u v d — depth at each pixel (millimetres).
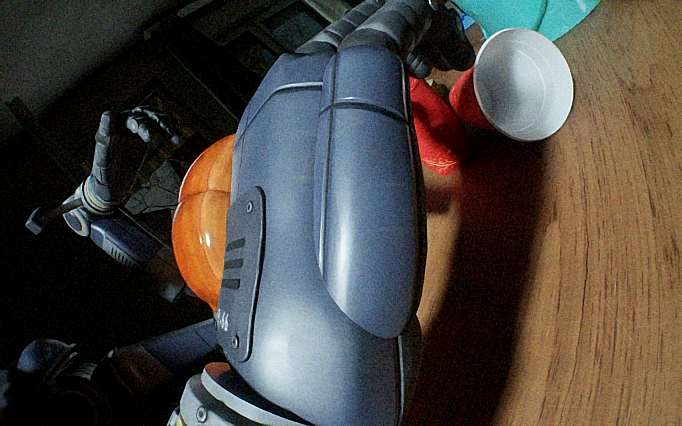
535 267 135
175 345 381
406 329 59
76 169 1039
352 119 59
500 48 199
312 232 63
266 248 65
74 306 1505
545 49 179
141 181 3422
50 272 1475
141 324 1700
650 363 62
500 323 131
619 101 143
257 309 61
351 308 55
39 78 1368
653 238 87
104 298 1625
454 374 131
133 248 393
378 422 52
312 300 57
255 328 59
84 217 364
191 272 197
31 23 1035
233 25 2730
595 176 133
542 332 108
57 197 1612
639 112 124
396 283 55
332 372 52
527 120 217
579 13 232
